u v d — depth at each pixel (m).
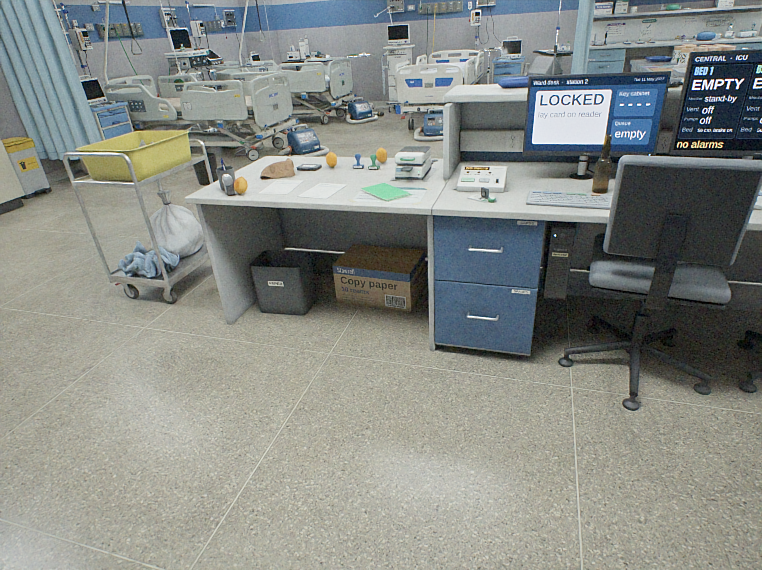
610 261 1.871
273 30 8.912
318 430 1.896
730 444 1.716
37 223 4.323
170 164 2.709
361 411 1.975
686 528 1.452
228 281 2.555
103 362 2.386
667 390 1.975
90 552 1.500
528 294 1.997
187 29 7.517
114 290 3.068
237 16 8.691
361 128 7.355
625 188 1.561
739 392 1.940
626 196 1.573
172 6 7.175
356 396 2.056
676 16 7.202
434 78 6.375
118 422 2.004
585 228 2.504
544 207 1.842
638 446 1.733
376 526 1.519
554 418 1.877
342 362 2.270
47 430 1.987
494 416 1.905
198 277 3.161
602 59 7.241
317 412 1.985
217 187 2.352
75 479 1.755
